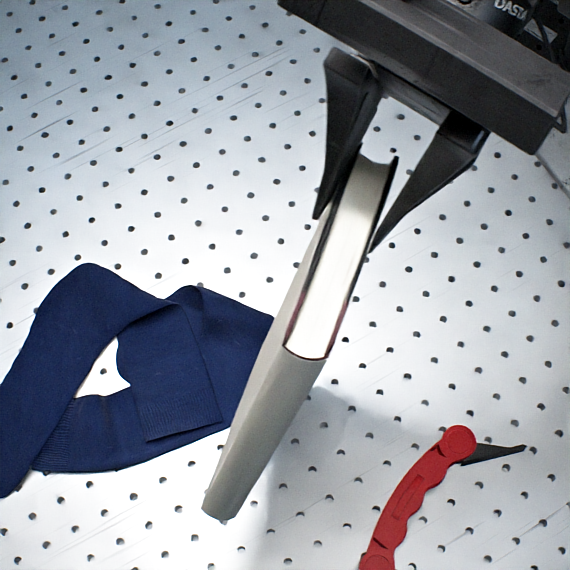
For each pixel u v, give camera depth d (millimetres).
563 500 727
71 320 798
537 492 730
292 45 902
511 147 851
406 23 384
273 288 806
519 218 823
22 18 930
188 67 897
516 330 783
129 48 909
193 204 839
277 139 862
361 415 761
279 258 816
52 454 753
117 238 829
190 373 773
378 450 749
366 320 792
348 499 735
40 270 820
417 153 851
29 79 900
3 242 832
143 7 928
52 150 867
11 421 765
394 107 871
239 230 831
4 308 807
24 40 919
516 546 715
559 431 753
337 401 766
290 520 730
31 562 723
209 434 758
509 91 380
